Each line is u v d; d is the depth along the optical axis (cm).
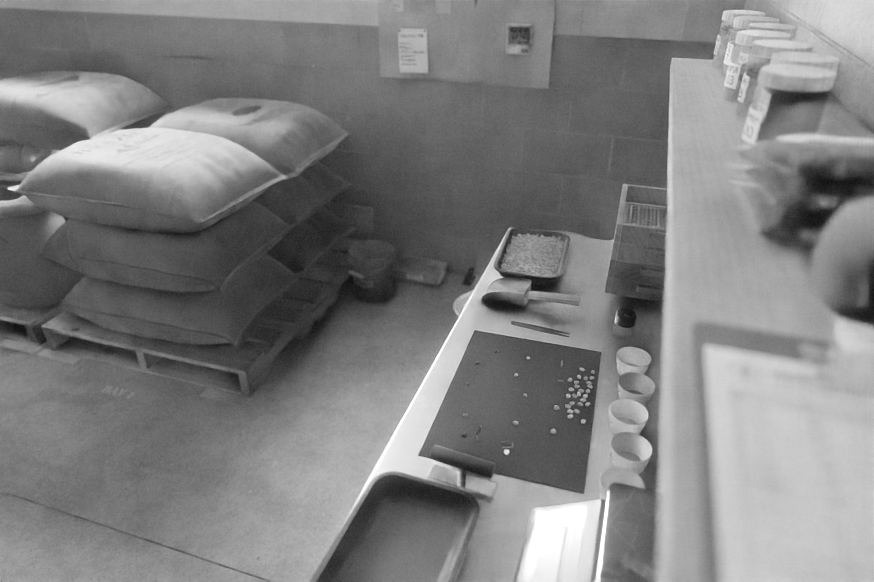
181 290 235.4
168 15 315.6
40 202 232.6
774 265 49.8
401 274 324.5
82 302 251.9
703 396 35.2
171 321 240.7
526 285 134.3
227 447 219.3
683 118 89.5
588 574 68.7
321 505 197.2
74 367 259.3
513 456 93.6
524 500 86.6
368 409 237.1
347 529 78.7
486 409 102.9
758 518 27.7
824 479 29.7
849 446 31.6
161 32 321.7
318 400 241.5
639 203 147.2
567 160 285.3
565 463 92.4
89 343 271.7
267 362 251.8
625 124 269.4
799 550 26.3
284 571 176.8
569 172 287.7
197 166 224.2
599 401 105.0
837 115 91.3
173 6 312.3
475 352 116.9
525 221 306.7
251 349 249.8
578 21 255.9
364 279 298.3
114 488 203.0
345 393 245.3
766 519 27.6
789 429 32.7
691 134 82.3
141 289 243.2
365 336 280.0
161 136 250.3
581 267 147.2
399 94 296.1
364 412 235.6
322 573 73.5
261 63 311.7
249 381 240.8
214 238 233.5
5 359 264.0
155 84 338.5
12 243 257.8
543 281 138.4
